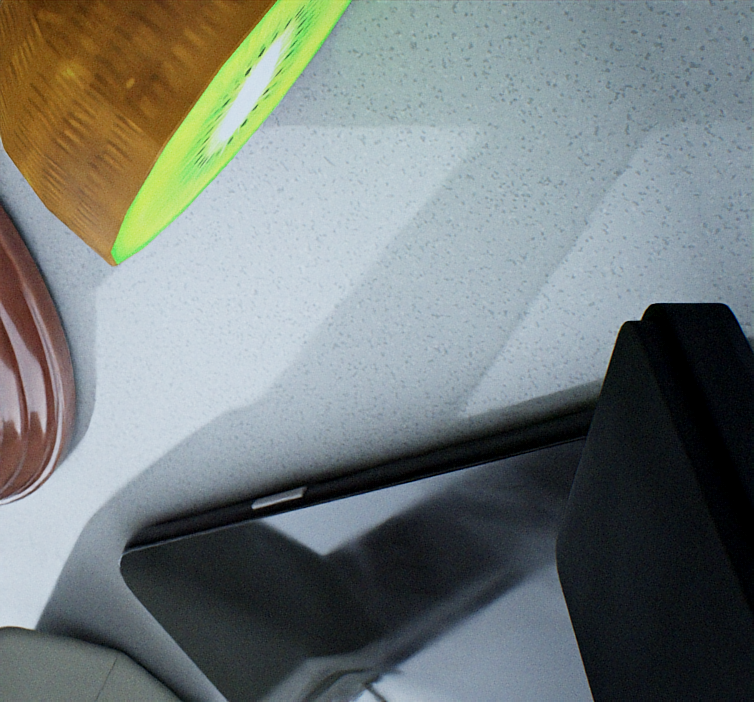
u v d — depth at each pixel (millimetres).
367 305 222
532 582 230
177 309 254
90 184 154
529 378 211
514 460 213
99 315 270
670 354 101
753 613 83
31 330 275
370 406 238
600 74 170
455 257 204
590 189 182
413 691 275
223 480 282
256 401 257
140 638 354
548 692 247
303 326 235
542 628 236
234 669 315
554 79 175
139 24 143
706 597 90
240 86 159
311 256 223
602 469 111
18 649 355
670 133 170
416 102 190
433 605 251
